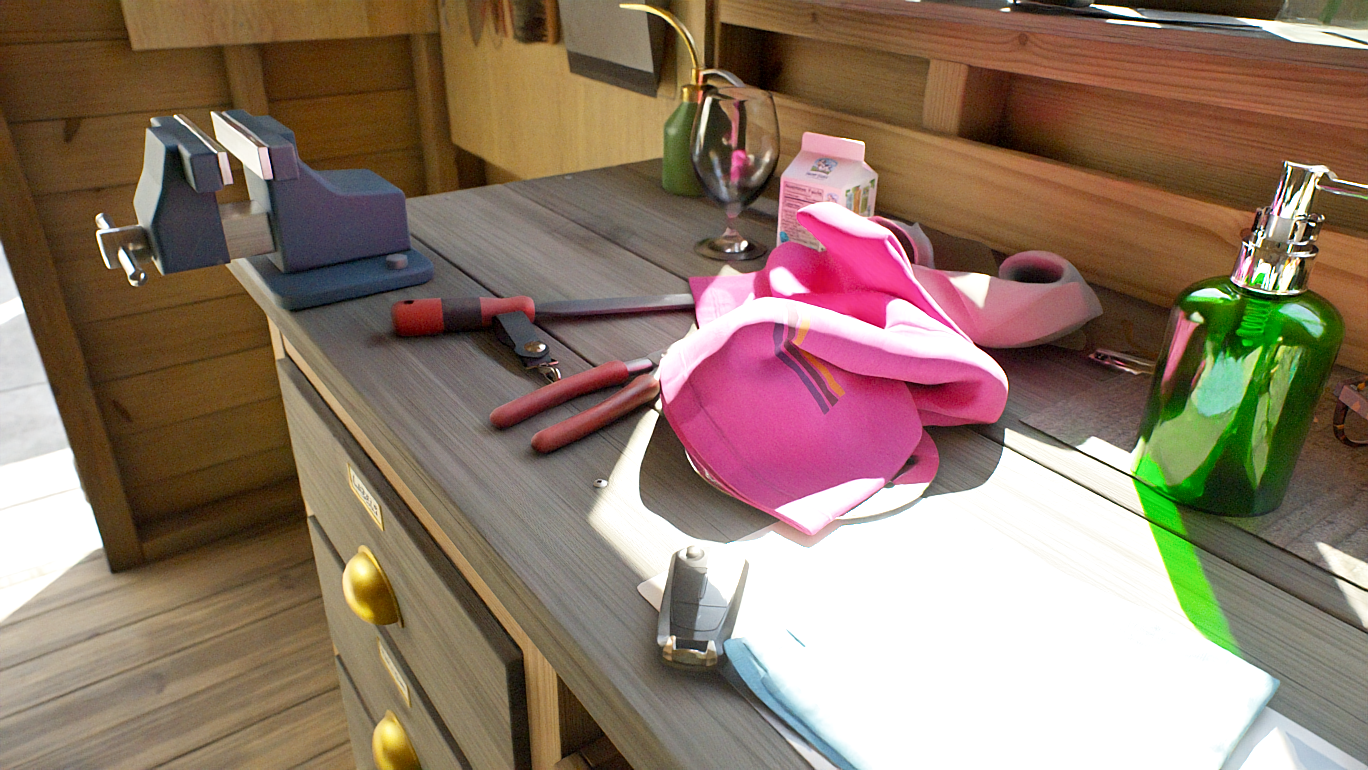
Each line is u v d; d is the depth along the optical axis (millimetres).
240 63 1621
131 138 1631
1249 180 770
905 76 1023
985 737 366
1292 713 387
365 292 758
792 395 524
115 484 1765
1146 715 377
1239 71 691
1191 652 403
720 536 484
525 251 863
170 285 1755
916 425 549
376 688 943
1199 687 388
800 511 490
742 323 523
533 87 1545
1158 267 757
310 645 1659
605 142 1406
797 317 529
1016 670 397
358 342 685
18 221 1525
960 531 490
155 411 1825
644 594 442
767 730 373
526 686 580
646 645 414
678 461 547
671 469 540
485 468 538
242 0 1577
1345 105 645
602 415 573
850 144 775
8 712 1527
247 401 1921
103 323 1715
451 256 848
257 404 1936
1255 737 374
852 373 561
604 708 404
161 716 1518
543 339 694
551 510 503
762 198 970
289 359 937
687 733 371
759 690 387
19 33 1494
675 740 368
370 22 1706
